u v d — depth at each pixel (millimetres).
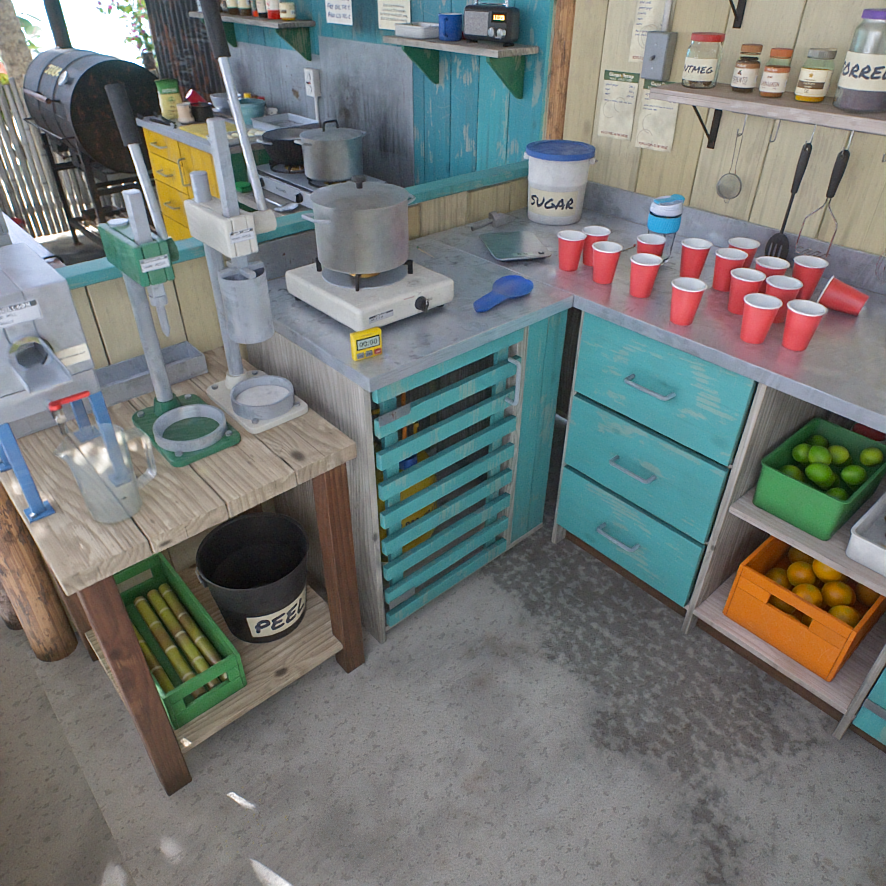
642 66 2010
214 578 1837
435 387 2559
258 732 1743
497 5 2429
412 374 1500
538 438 2050
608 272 1808
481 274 1884
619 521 2002
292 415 1539
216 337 1863
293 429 1513
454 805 1596
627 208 2256
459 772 1660
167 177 3784
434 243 2085
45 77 3900
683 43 1946
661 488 1832
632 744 1721
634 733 1746
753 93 1755
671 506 1830
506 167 2320
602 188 2299
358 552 1834
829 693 1720
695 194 2089
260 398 1565
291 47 3437
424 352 1513
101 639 1281
